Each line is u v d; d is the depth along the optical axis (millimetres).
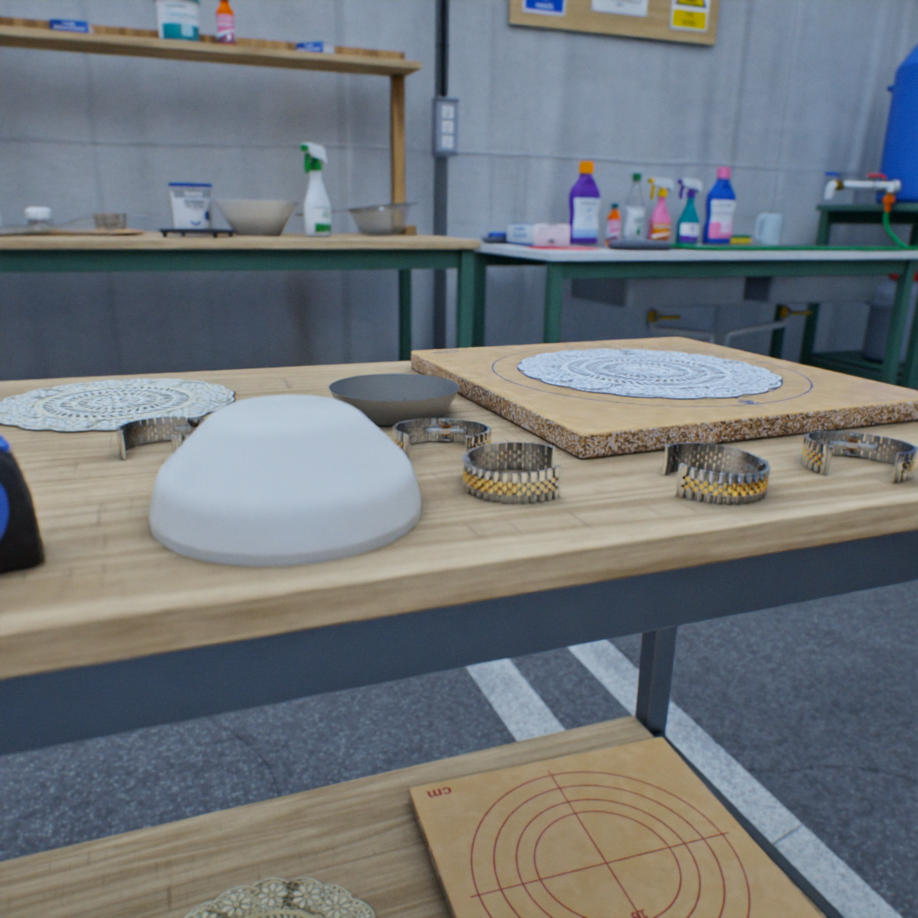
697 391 679
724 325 3182
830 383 726
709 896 834
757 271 2373
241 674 384
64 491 477
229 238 1861
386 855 906
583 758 1043
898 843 1255
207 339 2502
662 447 577
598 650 1797
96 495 471
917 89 2737
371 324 2670
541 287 2853
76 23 1985
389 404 615
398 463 432
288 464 390
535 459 524
